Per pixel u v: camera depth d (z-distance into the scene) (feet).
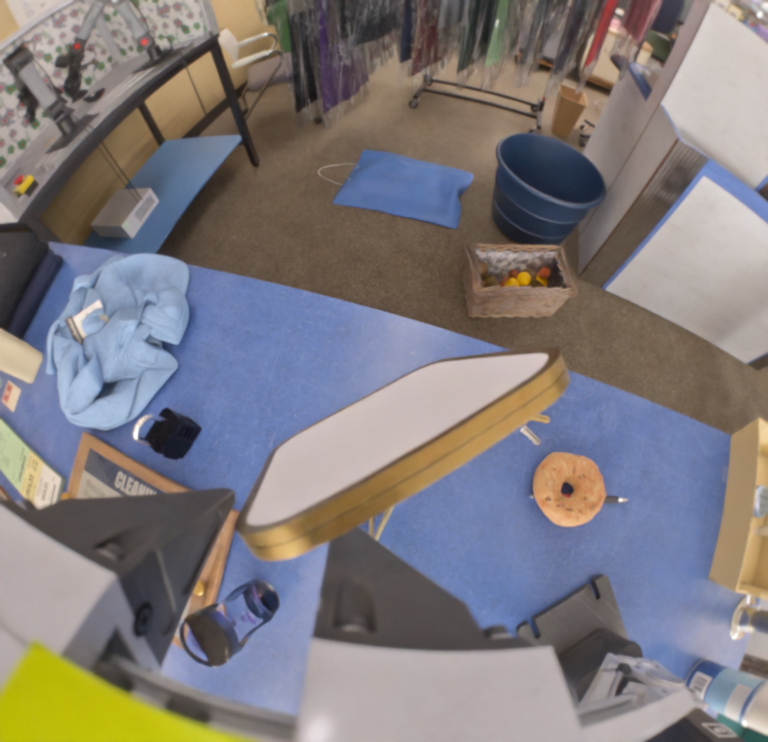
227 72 3.801
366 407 0.589
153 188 4.879
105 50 2.839
